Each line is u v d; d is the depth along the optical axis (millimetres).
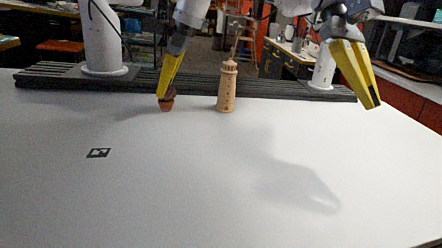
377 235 438
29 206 357
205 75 970
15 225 329
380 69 1579
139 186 433
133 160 491
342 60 431
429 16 1619
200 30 6757
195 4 594
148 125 620
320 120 875
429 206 545
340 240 412
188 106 766
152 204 403
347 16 457
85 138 524
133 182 438
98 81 726
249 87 944
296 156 625
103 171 448
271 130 729
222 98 759
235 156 572
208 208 418
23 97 623
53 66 758
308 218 443
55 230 333
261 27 4719
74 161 456
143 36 3071
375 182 589
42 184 396
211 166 522
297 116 866
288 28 2913
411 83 1331
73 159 460
